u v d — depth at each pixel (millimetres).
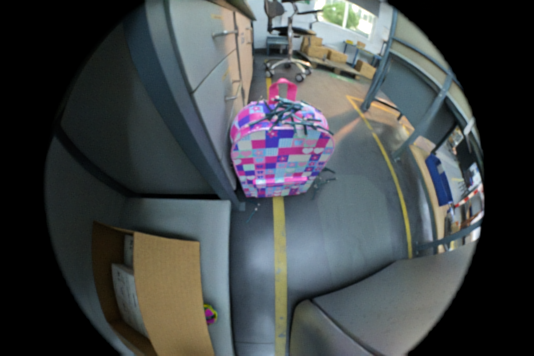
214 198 645
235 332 361
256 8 978
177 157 306
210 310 273
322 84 1230
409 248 469
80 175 186
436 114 276
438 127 348
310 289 460
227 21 193
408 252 460
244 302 440
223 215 459
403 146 632
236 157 370
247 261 523
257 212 616
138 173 359
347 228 570
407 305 95
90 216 241
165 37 59
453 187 631
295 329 304
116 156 253
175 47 86
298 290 461
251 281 484
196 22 85
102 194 340
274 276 494
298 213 612
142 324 134
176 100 133
